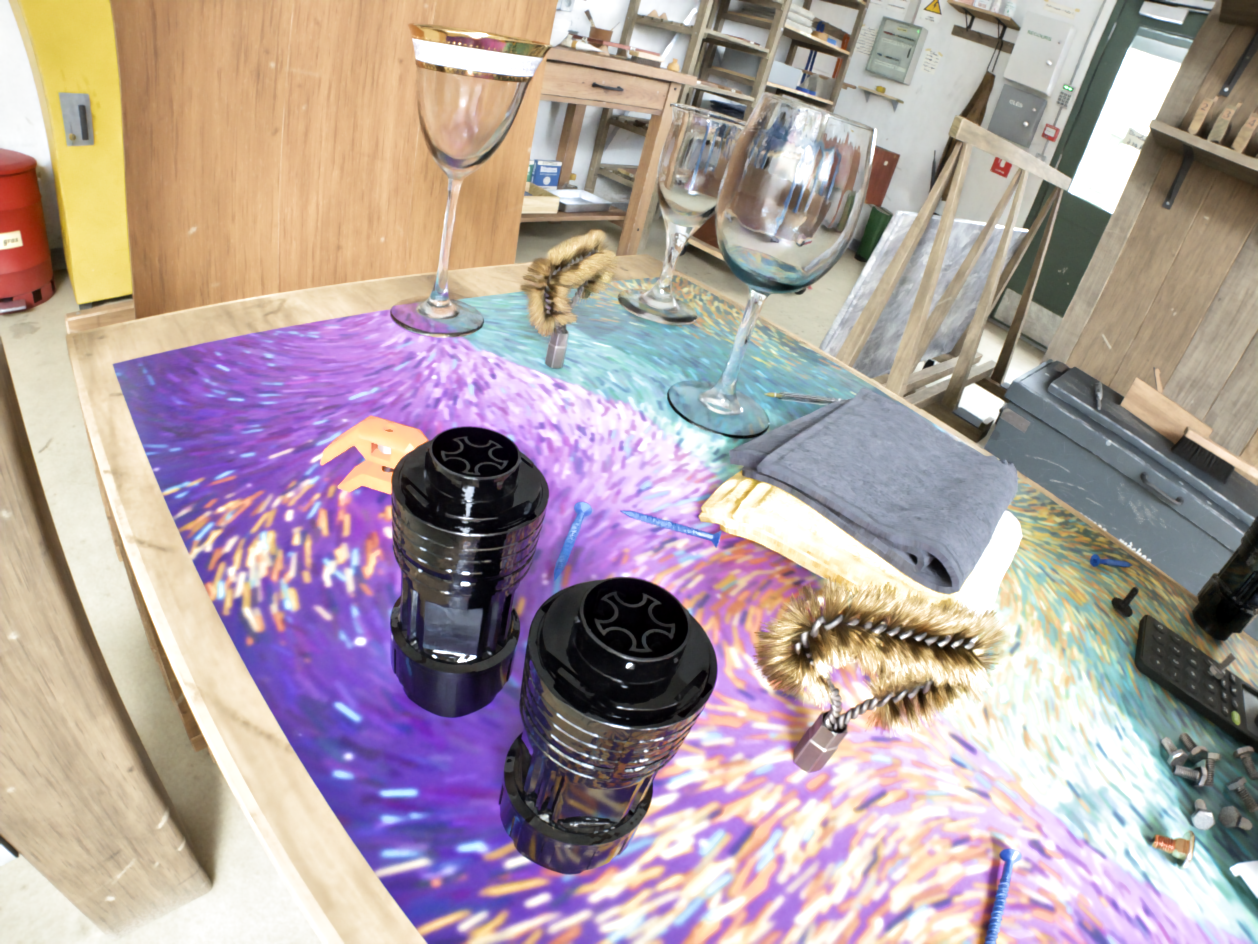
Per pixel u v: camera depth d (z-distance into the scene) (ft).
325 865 0.652
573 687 0.525
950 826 0.880
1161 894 0.824
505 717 0.874
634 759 0.552
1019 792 0.952
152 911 2.077
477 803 0.765
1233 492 4.355
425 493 0.662
